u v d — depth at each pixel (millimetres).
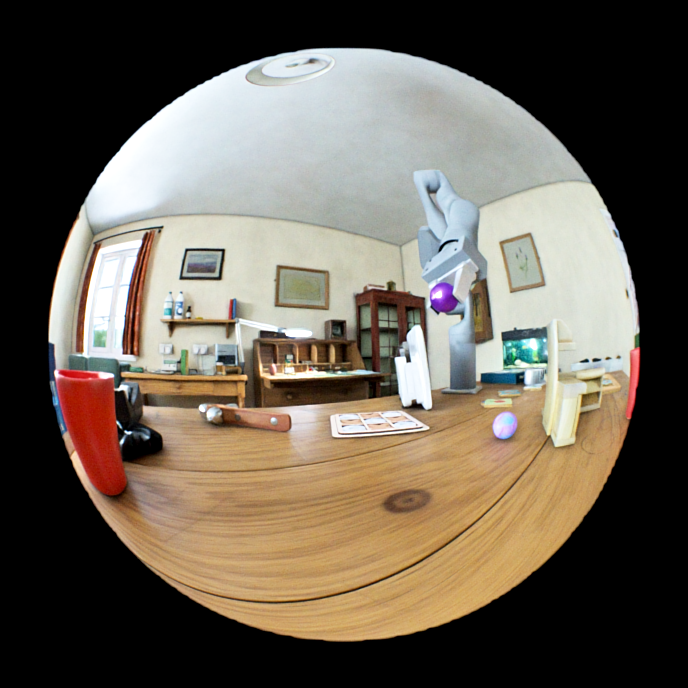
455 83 319
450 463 216
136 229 1564
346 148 1371
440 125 951
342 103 848
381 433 345
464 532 97
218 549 78
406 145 1280
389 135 1186
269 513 138
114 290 1587
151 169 895
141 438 178
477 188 1651
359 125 1094
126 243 1515
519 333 1489
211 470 194
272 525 122
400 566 78
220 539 90
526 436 231
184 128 632
